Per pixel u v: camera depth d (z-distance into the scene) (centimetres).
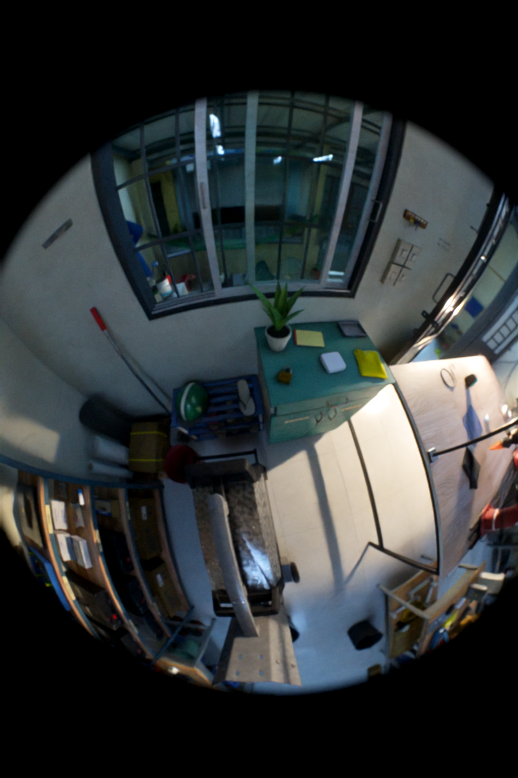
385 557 93.1
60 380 61.1
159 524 95.3
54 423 52.2
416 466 134.5
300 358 73.8
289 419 84.9
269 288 66.4
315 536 108.2
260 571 43.2
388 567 86.9
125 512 64.8
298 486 128.2
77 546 24.3
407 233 41.2
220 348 89.9
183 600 62.0
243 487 59.1
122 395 101.1
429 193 19.6
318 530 110.7
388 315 89.0
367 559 94.5
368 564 91.7
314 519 115.3
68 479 34.9
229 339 85.7
